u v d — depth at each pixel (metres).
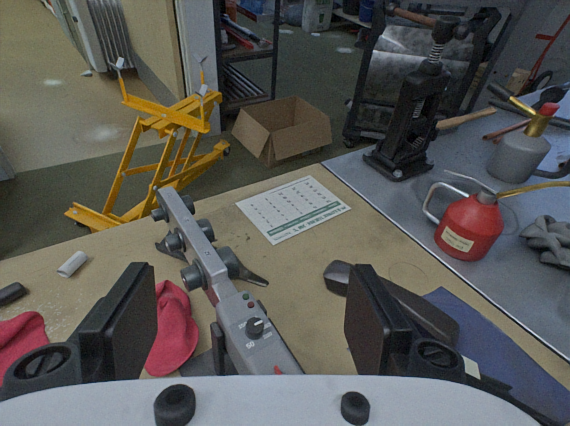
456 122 1.001
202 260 0.437
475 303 0.593
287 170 2.323
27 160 2.198
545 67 3.471
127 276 0.116
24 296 0.549
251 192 0.768
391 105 2.338
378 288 0.116
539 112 0.788
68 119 2.588
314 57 3.954
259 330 0.361
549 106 0.772
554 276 0.651
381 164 0.856
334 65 3.811
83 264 0.597
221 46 2.270
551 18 3.374
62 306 0.539
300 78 3.492
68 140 2.392
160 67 2.542
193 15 2.051
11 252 1.682
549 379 0.513
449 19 0.672
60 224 1.827
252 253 0.637
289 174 0.828
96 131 2.500
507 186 0.847
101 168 2.194
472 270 0.646
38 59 3.280
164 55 2.376
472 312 0.579
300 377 0.064
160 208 0.536
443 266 0.648
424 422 0.057
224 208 0.723
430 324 0.505
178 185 1.986
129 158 1.779
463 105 3.240
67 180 2.087
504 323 0.570
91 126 2.544
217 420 0.055
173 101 2.542
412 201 0.783
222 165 2.313
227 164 2.325
